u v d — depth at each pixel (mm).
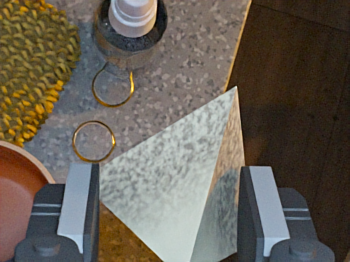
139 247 555
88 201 210
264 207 210
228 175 229
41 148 559
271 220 204
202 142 223
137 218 224
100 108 566
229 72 577
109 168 236
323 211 1494
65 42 552
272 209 209
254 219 204
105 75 570
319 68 1533
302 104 1520
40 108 548
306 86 1526
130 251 554
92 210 206
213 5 583
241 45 1528
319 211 1494
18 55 543
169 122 568
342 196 1501
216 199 224
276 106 1516
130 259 553
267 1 1544
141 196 227
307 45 1537
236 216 237
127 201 229
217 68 577
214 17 582
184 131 227
